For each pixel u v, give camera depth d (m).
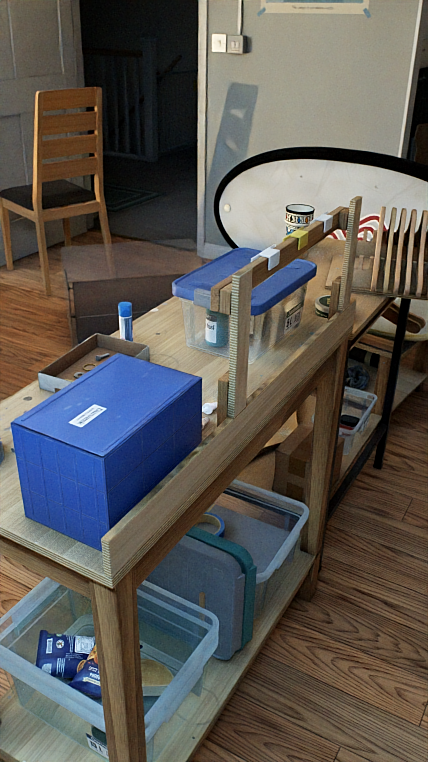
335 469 1.907
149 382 0.922
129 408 0.863
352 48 3.241
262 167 2.731
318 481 1.621
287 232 1.981
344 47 3.257
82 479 0.806
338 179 2.550
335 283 1.344
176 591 1.431
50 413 0.850
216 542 1.355
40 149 3.261
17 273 3.886
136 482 0.851
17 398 1.168
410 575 1.908
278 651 1.677
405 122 3.265
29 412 0.851
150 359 1.301
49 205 3.508
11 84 3.670
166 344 1.358
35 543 0.864
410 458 2.395
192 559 1.359
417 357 2.736
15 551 0.941
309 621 1.761
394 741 1.474
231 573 1.311
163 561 1.409
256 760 1.432
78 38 4.075
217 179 3.909
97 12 7.147
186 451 0.954
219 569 1.330
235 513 1.728
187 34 6.760
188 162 6.531
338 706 1.547
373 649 1.687
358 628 1.743
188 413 0.928
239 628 1.401
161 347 1.346
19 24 3.606
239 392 1.005
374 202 2.495
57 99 3.188
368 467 2.345
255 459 2.043
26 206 3.497
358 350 2.777
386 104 3.275
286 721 1.513
